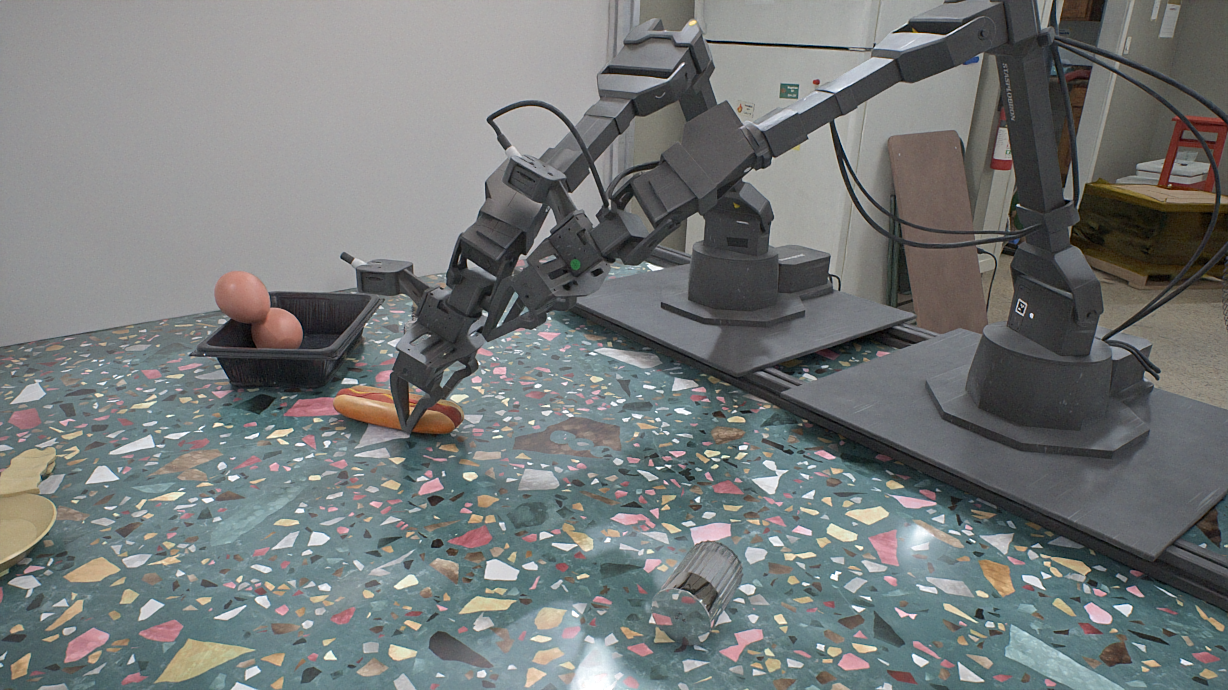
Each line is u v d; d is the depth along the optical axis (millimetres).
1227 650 613
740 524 746
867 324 1157
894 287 3157
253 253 1236
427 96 1334
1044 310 856
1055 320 841
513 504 764
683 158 729
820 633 615
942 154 3128
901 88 2943
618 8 1482
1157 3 6079
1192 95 712
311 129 1235
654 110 907
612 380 1037
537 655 583
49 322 1097
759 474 831
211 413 916
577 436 894
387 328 1183
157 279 1164
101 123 1068
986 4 709
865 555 708
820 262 1277
